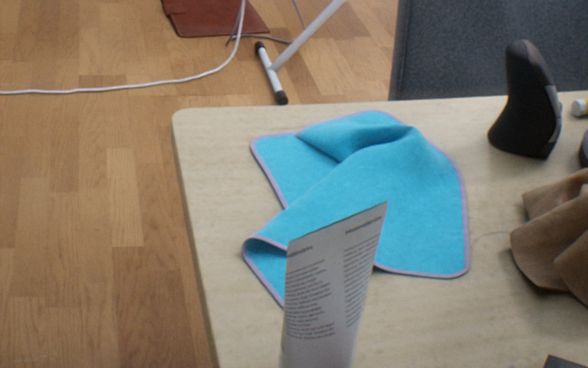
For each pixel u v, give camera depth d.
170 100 2.251
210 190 0.643
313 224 0.598
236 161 0.683
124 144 2.037
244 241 0.571
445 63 1.199
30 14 2.726
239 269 0.558
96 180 1.889
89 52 2.492
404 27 1.179
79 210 1.780
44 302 1.502
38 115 2.140
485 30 1.197
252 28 2.685
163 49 2.535
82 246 1.667
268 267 0.559
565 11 1.239
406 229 0.601
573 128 0.747
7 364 1.344
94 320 1.468
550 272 0.549
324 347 0.399
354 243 0.400
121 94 2.267
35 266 1.597
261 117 0.751
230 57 2.424
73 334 1.429
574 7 1.241
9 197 1.804
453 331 0.501
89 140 2.044
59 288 1.543
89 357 1.379
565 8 1.238
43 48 2.500
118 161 1.966
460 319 0.512
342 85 2.373
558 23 1.243
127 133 2.085
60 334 1.427
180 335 1.446
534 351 0.480
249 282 0.545
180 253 1.665
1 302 1.491
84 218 1.754
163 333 1.448
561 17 1.241
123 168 1.940
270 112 0.760
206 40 2.608
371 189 0.629
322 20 2.345
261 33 2.675
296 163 0.679
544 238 0.557
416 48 1.186
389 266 0.560
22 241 1.666
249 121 0.743
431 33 1.181
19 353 1.372
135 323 1.468
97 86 2.301
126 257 1.644
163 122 2.143
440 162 0.676
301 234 0.587
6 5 2.784
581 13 1.245
